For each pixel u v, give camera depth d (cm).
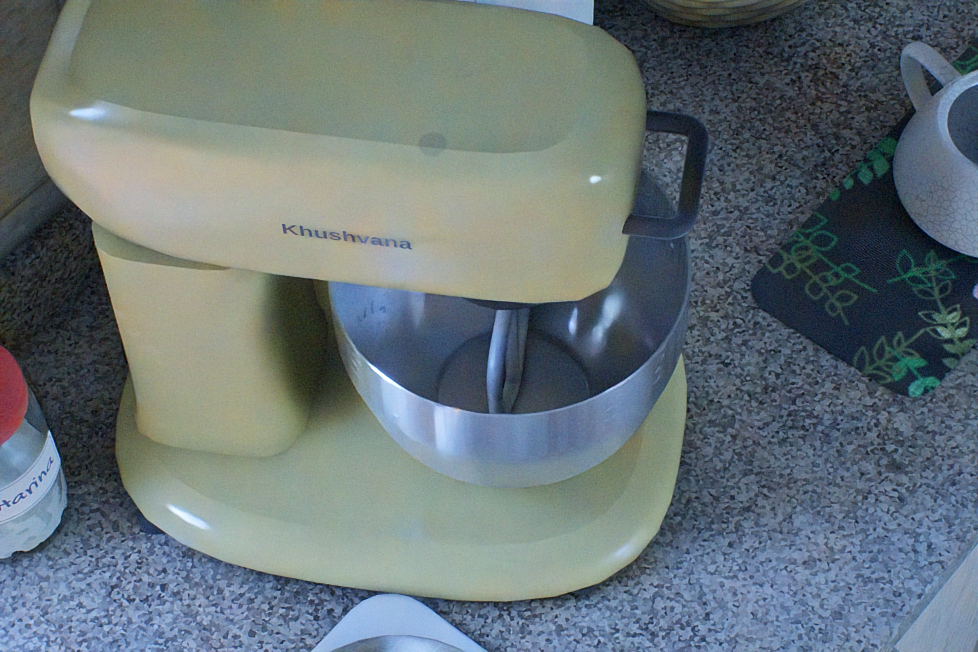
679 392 137.3
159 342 126.3
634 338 133.8
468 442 120.7
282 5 113.1
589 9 154.6
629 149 110.2
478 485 133.3
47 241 140.0
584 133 108.4
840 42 156.4
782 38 156.7
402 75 110.4
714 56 156.0
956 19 157.3
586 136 108.3
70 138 111.0
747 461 138.0
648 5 157.0
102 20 112.8
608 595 133.1
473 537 131.4
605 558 131.3
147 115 109.6
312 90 110.0
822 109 153.1
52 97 110.9
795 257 146.1
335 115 109.1
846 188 149.1
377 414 124.2
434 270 114.0
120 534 136.3
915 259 145.8
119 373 142.7
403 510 132.5
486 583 130.7
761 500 136.4
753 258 146.4
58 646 132.2
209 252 116.3
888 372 141.1
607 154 108.5
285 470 134.2
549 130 108.3
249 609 133.2
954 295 144.2
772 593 132.9
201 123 109.2
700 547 134.8
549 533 131.5
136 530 136.4
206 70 110.9
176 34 112.2
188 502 133.5
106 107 110.0
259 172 109.6
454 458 122.9
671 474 134.5
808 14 157.9
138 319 124.8
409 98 109.6
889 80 154.4
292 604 133.3
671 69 155.4
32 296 141.7
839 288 144.7
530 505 132.5
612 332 134.9
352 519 132.3
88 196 114.6
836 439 138.7
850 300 144.2
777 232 147.5
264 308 124.1
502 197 108.2
